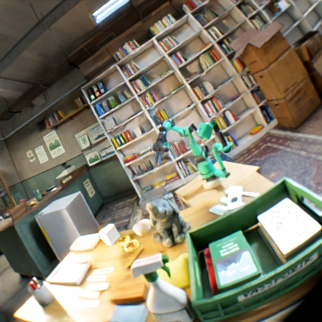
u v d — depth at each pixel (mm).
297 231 140
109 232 762
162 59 2762
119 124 2849
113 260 587
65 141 3898
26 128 4467
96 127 3579
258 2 2016
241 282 154
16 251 1540
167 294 207
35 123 4342
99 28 3408
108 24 3417
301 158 822
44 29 2171
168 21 2621
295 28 1642
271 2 1878
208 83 2267
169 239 513
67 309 353
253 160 1490
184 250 436
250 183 518
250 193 459
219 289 175
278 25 1313
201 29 2329
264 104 1872
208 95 2224
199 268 297
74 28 3046
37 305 399
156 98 2821
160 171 2645
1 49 2599
